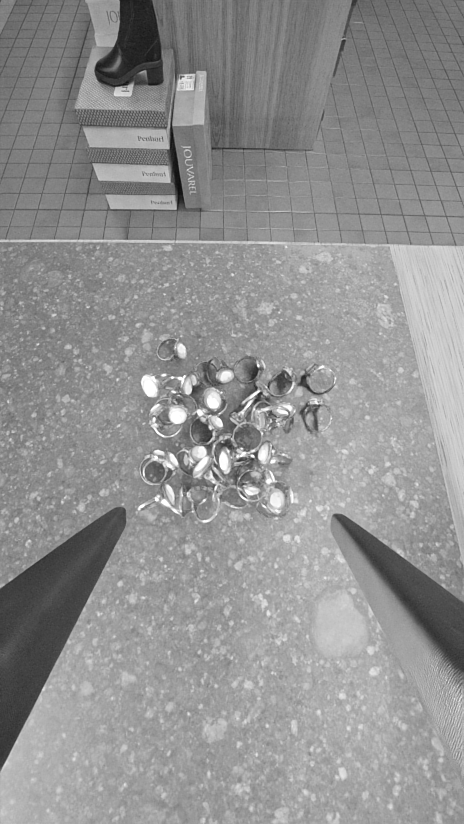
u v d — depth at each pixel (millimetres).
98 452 184
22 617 57
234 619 158
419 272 238
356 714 147
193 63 1162
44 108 1527
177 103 1063
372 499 180
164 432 189
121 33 911
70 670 149
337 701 148
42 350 205
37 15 1819
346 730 145
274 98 1271
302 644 156
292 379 190
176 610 159
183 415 168
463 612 62
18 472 179
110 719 144
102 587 161
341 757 141
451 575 168
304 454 187
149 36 913
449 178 1439
